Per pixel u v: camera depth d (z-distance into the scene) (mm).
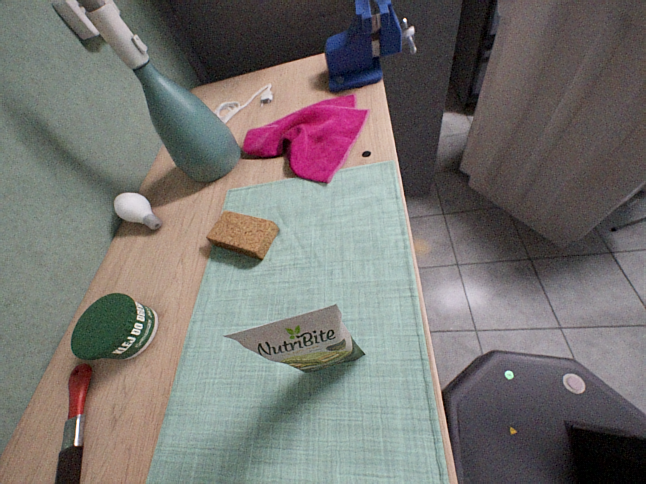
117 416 349
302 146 507
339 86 615
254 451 291
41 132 446
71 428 342
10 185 401
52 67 472
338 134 529
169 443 316
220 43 858
